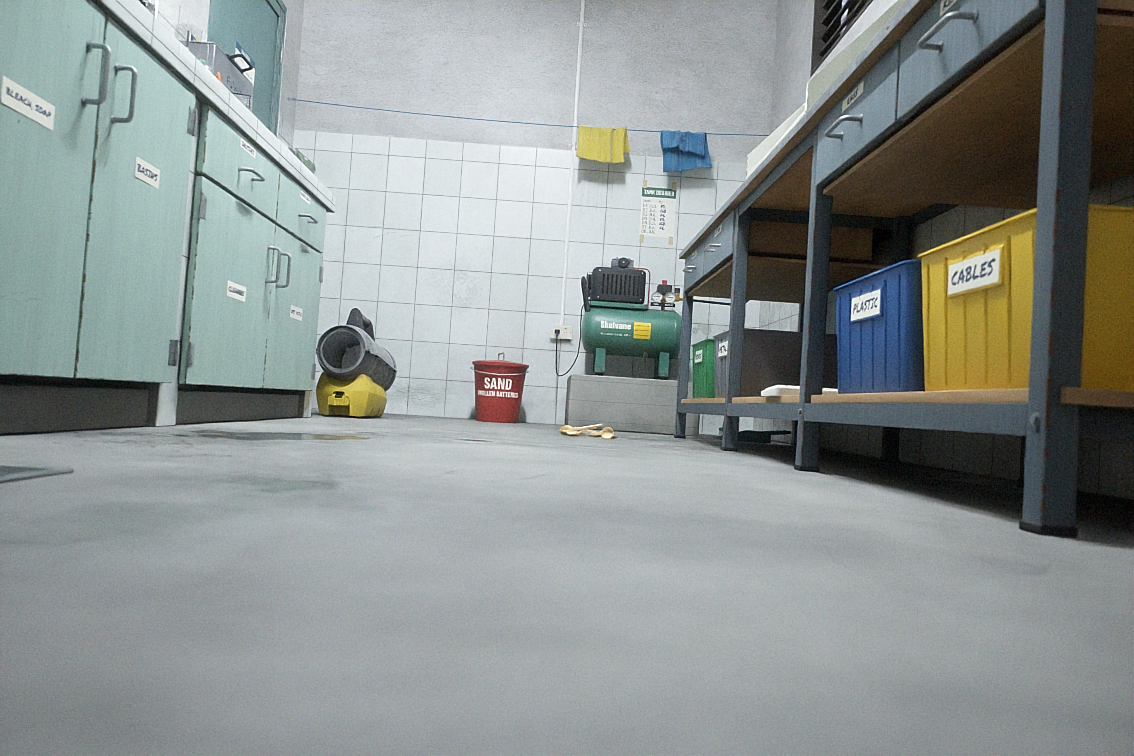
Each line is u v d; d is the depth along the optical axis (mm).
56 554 500
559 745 269
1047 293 943
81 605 394
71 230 1435
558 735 277
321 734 265
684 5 4545
